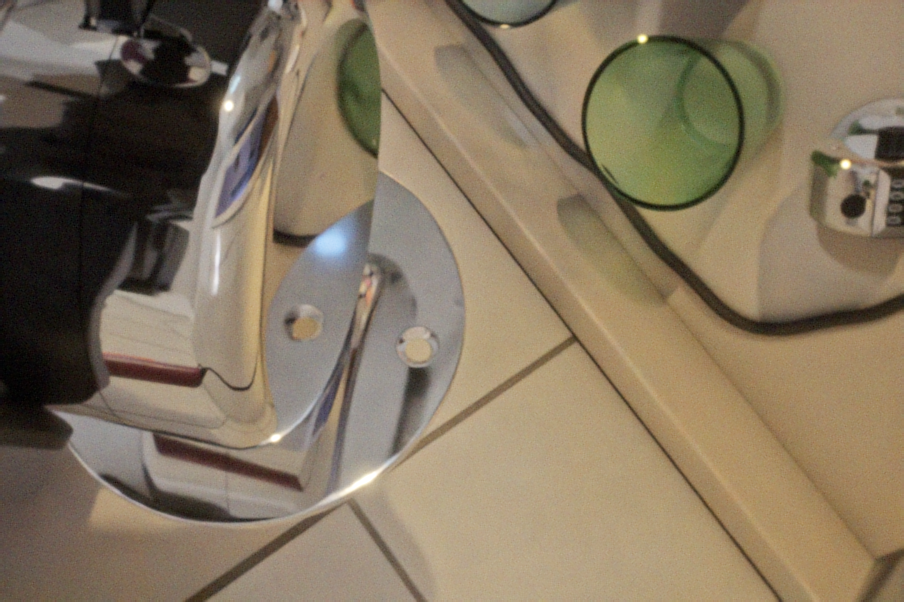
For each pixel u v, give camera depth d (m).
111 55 0.072
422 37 0.449
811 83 0.364
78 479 0.262
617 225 0.443
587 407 0.393
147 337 0.074
